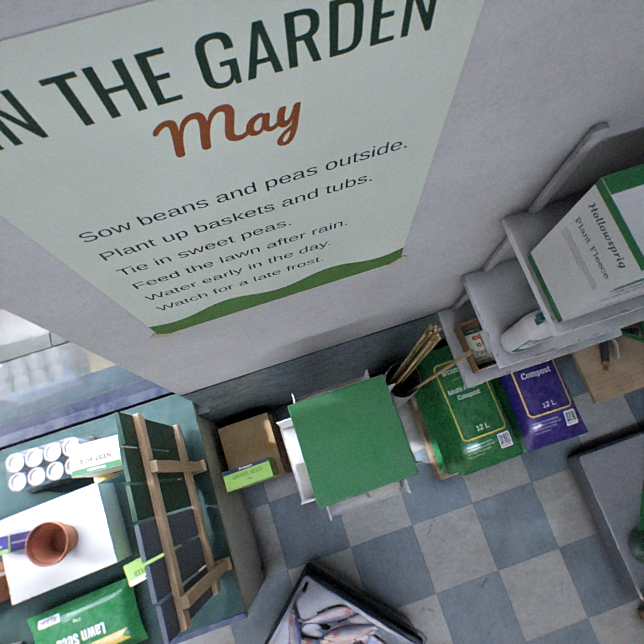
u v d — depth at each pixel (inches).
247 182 24.29
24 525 67.00
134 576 63.67
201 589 55.99
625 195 28.20
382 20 17.73
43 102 16.37
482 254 47.73
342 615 79.05
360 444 43.23
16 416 77.60
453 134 26.30
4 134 17.06
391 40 18.74
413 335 74.39
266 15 16.03
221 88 18.26
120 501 73.05
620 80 26.60
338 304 47.85
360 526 94.44
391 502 95.56
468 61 21.29
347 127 22.79
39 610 69.35
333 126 22.40
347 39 18.02
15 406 77.99
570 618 90.62
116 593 67.33
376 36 18.32
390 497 95.79
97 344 37.60
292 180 25.39
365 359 80.22
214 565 67.03
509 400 79.73
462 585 91.93
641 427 99.41
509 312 51.08
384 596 91.40
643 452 96.64
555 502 95.71
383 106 22.22
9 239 22.52
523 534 94.21
